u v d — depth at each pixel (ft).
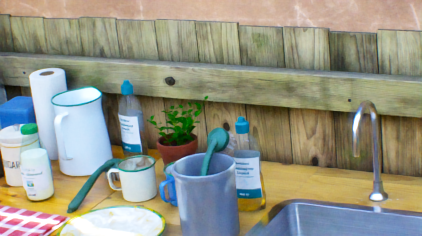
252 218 7.492
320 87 7.878
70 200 8.111
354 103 7.789
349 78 7.738
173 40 8.523
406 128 7.811
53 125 8.842
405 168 7.929
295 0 8.012
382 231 7.388
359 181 7.914
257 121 8.411
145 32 8.628
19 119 8.937
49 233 7.554
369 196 7.593
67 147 8.498
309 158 8.301
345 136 8.079
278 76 8.017
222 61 8.373
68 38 9.030
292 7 8.046
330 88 7.841
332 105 7.883
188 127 8.114
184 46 8.495
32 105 8.970
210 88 8.347
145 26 8.608
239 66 8.259
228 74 8.223
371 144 8.000
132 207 7.705
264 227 7.324
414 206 7.402
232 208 7.133
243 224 7.412
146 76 8.602
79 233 7.471
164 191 8.102
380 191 7.549
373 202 7.537
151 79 8.589
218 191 7.014
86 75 8.895
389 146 7.927
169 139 8.232
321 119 8.132
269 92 8.103
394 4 7.638
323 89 7.872
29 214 7.885
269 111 8.327
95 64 8.809
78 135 8.447
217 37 8.317
